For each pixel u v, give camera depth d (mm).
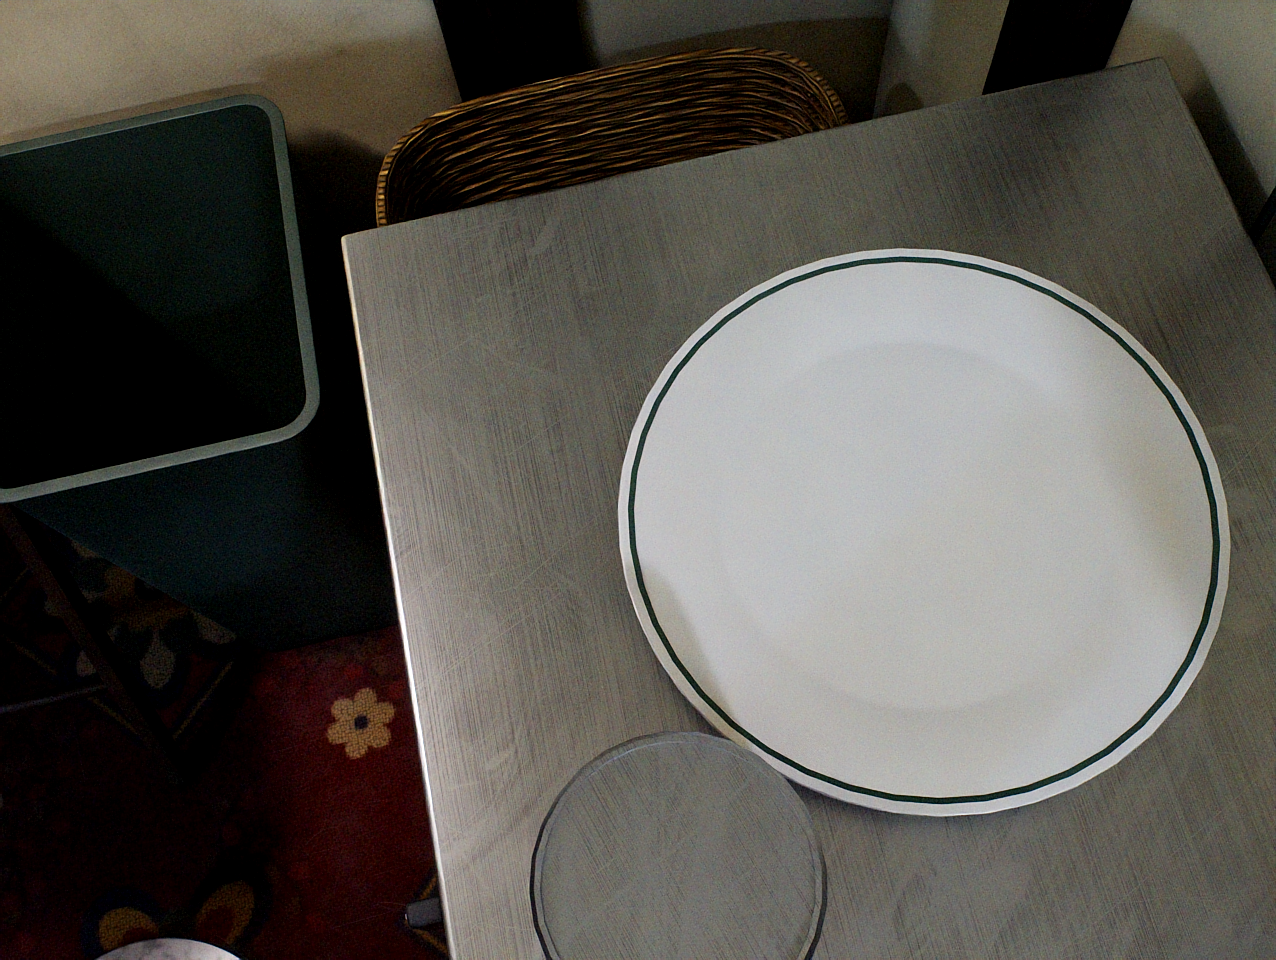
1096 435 577
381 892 1350
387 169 1096
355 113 1166
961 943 510
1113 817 525
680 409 586
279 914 1347
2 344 1021
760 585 559
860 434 584
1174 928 508
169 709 1438
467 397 615
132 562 1105
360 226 1323
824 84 1105
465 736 552
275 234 1216
